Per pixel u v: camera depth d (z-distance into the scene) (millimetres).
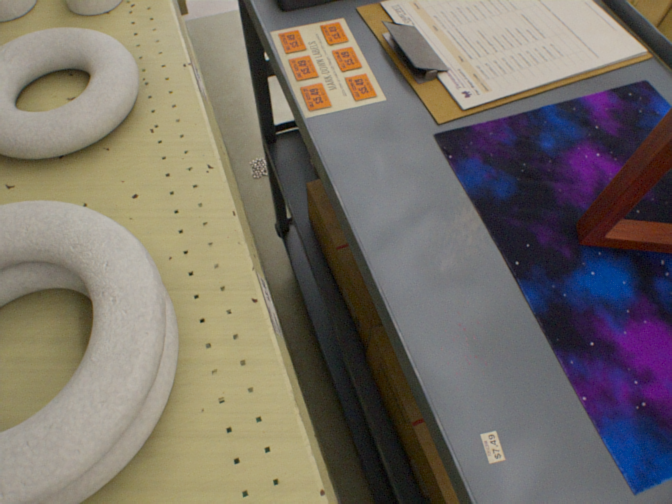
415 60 555
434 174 504
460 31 610
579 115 548
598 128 539
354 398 1072
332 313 800
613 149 524
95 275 361
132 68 550
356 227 470
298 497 367
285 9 630
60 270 416
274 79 1821
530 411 387
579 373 401
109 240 375
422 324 422
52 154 507
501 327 422
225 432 390
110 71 532
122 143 538
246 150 1647
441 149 520
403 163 510
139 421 358
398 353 418
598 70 585
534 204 485
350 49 596
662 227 452
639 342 415
